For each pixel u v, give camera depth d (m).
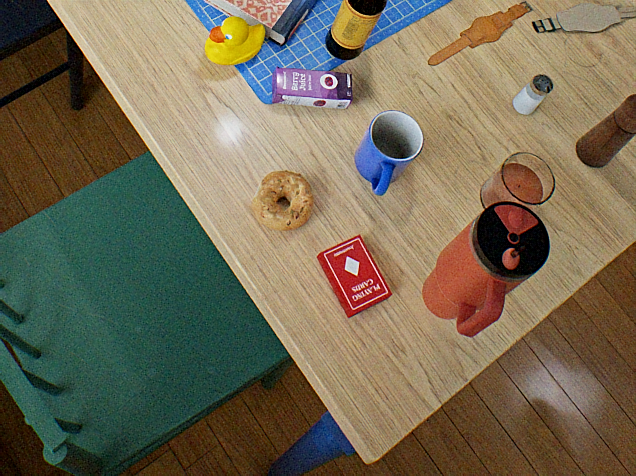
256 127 1.382
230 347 1.489
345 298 1.249
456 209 1.374
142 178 1.614
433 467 1.879
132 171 1.617
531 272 1.075
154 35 1.434
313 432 1.419
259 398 1.886
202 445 1.818
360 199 1.352
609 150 1.408
